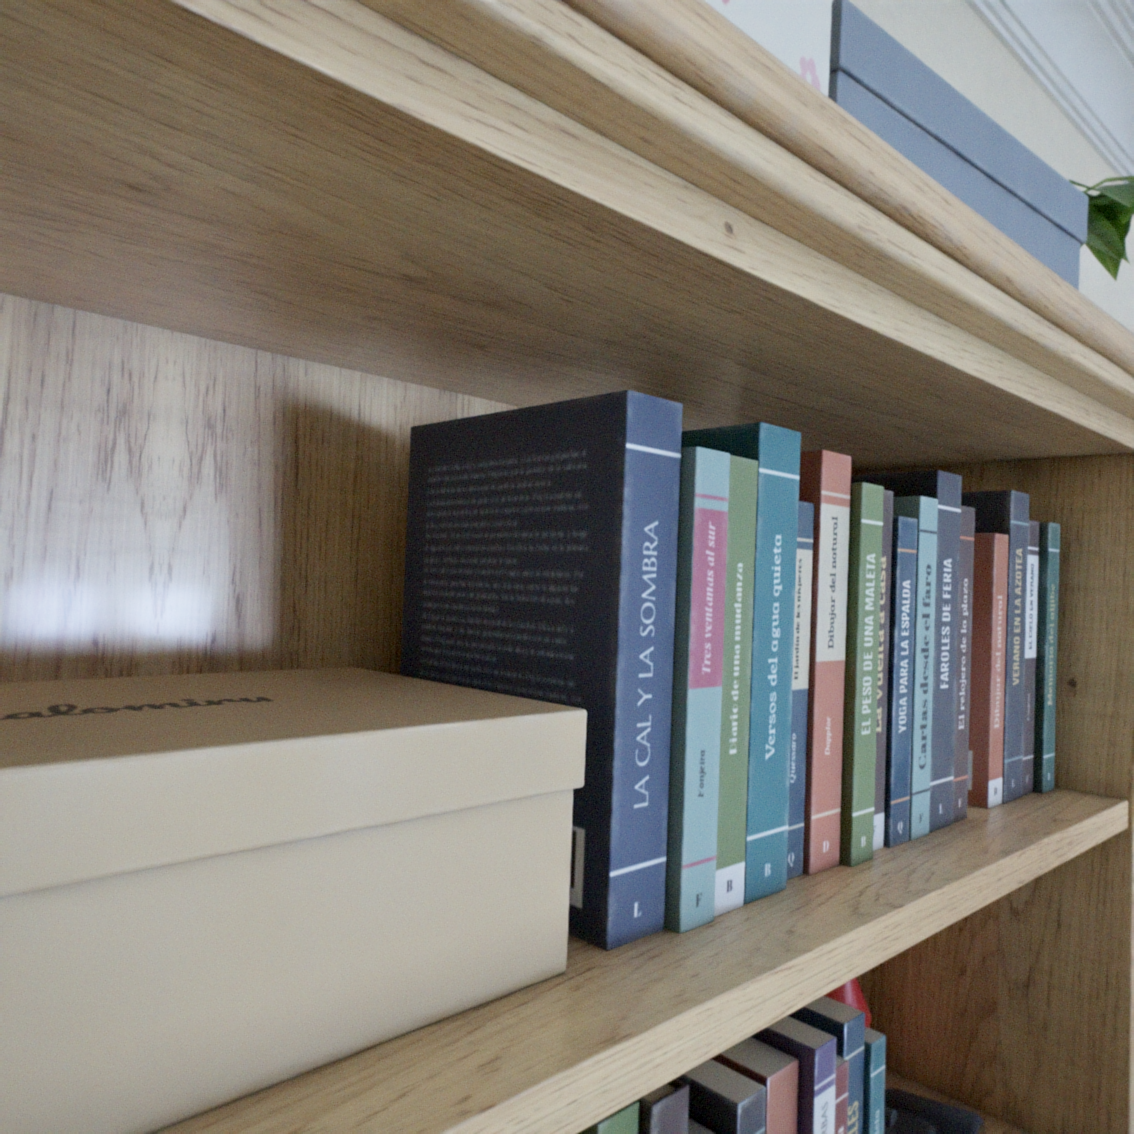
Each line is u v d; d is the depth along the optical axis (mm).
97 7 199
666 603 406
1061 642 759
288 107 238
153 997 248
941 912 480
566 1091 287
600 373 522
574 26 249
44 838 226
